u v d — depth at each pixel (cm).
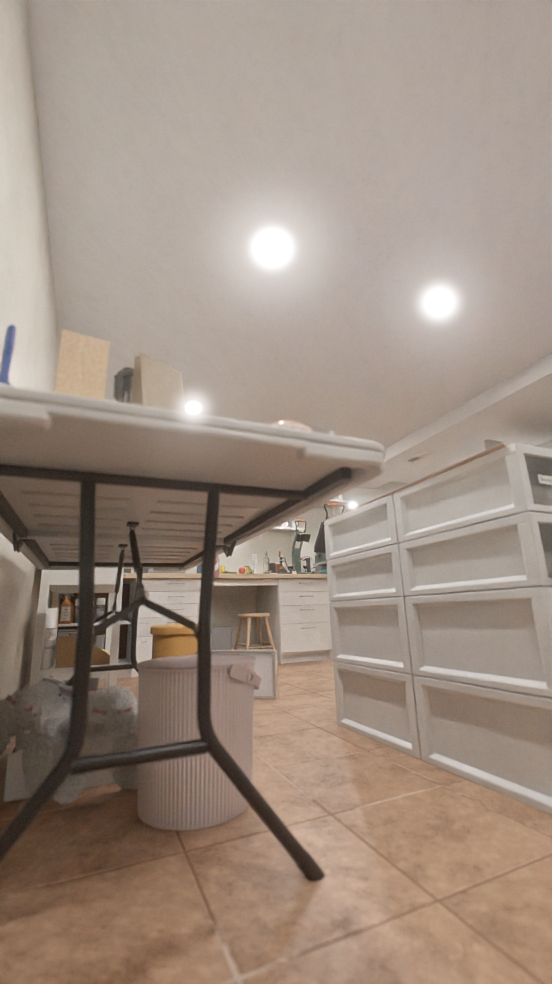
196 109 139.9
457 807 96.4
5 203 111.6
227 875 74.3
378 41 124.3
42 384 201.0
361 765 125.0
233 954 56.7
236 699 101.2
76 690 65.3
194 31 120.7
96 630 70.8
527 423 395.8
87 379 86.2
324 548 460.1
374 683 153.0
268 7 116.3
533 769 96.8
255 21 119.1
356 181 165.8
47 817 98.3
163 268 204.6
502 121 146.3
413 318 246.4
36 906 67.4
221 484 84.2
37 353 180.3
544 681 96.1
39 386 192.7
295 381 309.9
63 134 145.6
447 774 115.7
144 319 239.4
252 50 125.4
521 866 73.7
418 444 402.9
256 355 276.9
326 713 190.1
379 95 137.7
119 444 66.4
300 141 150.8
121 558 158.4
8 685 173.6
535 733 97.1
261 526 121.1
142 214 176.4
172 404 95.9
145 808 94.9
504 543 108.4
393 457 435.4
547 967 52.6
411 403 349.4
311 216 180.1
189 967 54.8
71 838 88.5
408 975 52.4
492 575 111.0
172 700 96.7
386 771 119.6
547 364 287.1
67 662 220.0
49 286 197.0
